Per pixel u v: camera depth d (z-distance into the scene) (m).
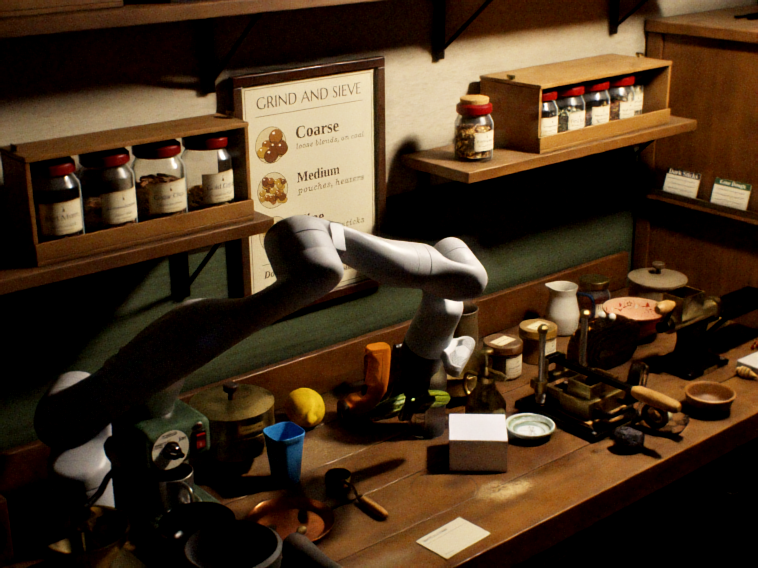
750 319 2.761
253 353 2.277
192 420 1.866
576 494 1.993
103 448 1.717
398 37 2.314
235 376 2.249
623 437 2.119
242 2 1.791
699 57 2.711
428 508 1.956
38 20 1.590
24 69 1.835
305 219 1.576
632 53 2.799
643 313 2.693
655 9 2.813
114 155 1.776
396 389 2.012
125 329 2.074
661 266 2.742
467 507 1.957
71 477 1.675
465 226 2.574
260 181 2.169
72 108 1.904
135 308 2.077
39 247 1.718
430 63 2.386
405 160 2.375
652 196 2.868
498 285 2.695
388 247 1.673
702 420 2.254
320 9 2.174
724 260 2.781
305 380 2.348
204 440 1.877
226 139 1.899
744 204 2.687
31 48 1.834
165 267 2.096
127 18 1.674
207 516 1.871
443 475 2.062
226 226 1.913
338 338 2.412
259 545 1.724
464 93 2.470
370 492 2.011
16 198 1.734
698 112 2.746
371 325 2.464
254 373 2.261
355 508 1.958
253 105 2.116
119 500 1.942
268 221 1.955
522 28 2.534
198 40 2.023
